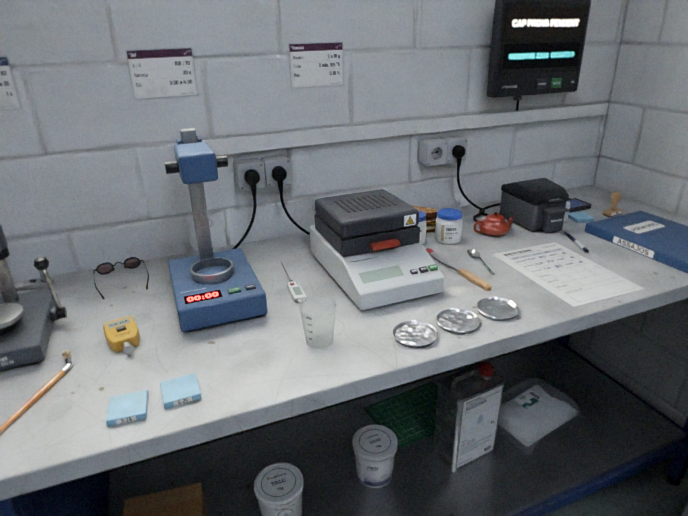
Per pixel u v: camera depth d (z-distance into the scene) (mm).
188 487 1327
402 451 1580
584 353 2117
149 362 925
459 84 1529
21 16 1059
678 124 1566
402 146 1537
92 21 1111
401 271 1113
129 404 804
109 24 1128
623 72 1712
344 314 1067
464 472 1499
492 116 1590
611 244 1371
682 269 1211
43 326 965
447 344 959
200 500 1288
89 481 1256
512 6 1388
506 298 1114
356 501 1415
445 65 1486
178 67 1213
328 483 1474
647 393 1853
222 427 795
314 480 1485
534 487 1443
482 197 1735
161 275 1254
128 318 1019
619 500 1651
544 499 1412
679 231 1379
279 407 824
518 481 1464
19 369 912
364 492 1442
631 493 1674
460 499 1413
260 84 1305
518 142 1701
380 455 1398
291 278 1225
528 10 1411
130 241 1335
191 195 1113
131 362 926
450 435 1466
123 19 1133
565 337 2078
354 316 1059
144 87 1202
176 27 1180
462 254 1331
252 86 1300
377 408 1758
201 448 1607
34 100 1128
